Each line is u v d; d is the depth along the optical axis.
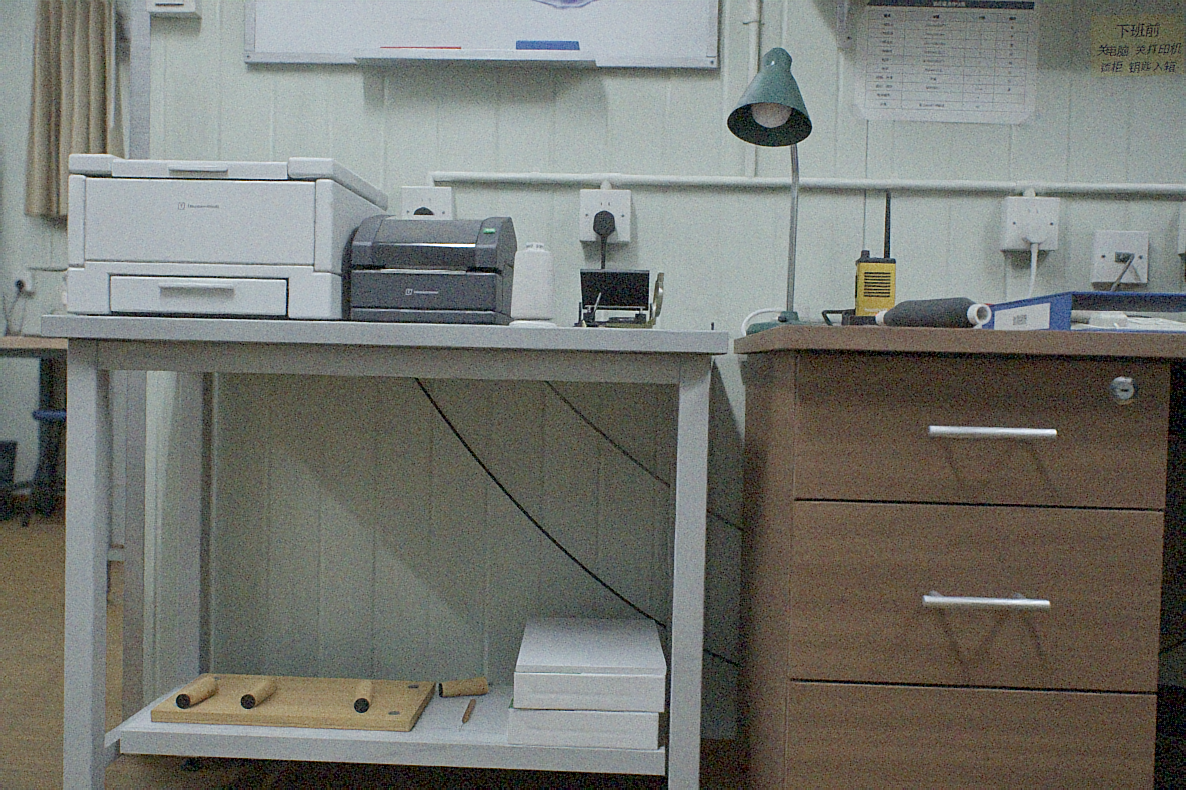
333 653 1.963
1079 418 1.225
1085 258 1.885
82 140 4.799
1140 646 1.229
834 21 1.893
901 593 1.239
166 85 1.949
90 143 4.775
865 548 1.240
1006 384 1.228
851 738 1.246
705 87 1.906
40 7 4.774
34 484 4.522
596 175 1.901
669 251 1.917
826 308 1.907
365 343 1.471
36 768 1.910
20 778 1.863
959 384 1.230
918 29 1.886
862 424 1.236
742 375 1.917
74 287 1.522
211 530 1.968
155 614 1.977
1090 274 1.882
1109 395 1.223
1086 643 1.232
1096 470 1.226
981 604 1.192
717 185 1.898
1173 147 1.873
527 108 1.921
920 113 1.890
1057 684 1.234
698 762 1.497
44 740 2.048
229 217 1.509
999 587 1.234
